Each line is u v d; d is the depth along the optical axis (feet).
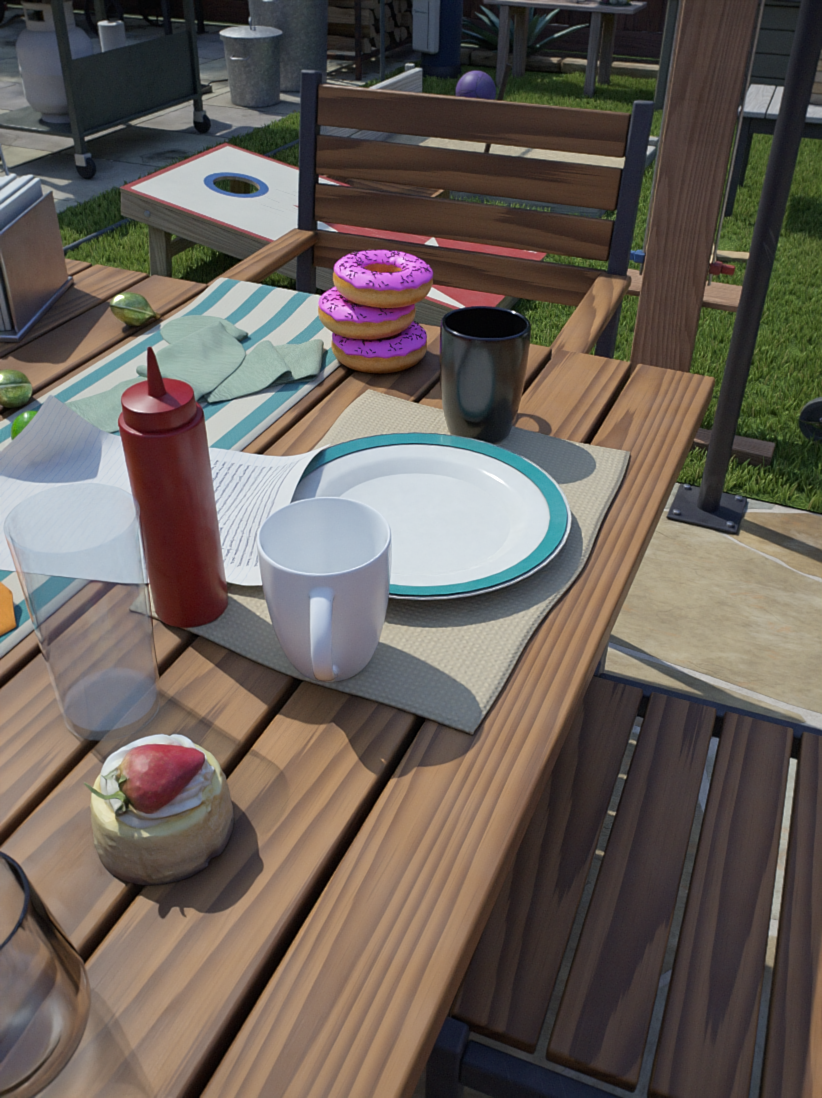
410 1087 1.598
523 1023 2.674
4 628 2.407
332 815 1.982
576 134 4.977
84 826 1.954
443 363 3.046
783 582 6.682
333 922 1.789
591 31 18.147
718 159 7.049
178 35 15.249
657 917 2.940
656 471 3.063
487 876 1.871
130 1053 1.594
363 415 3.313
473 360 2.958
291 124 16.817
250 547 2.649
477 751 2.124
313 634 2.023
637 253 7.666
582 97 18.537
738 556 6.917
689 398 3.461
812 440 8.153
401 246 5.526
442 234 5.417
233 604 2.500
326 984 1.693
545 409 3.384
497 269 5.384
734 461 7.815
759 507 7.427
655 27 21.751
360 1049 1.603
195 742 2.136
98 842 1.846
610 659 6.041
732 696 5.793
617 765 3.417
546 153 14.904
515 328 3.115
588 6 17.929
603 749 3.475
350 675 2.268
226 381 3.486
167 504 2.205
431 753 2.118
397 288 3.391
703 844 3.154
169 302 4.108
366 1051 1.601
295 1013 1.651
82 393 3.431
